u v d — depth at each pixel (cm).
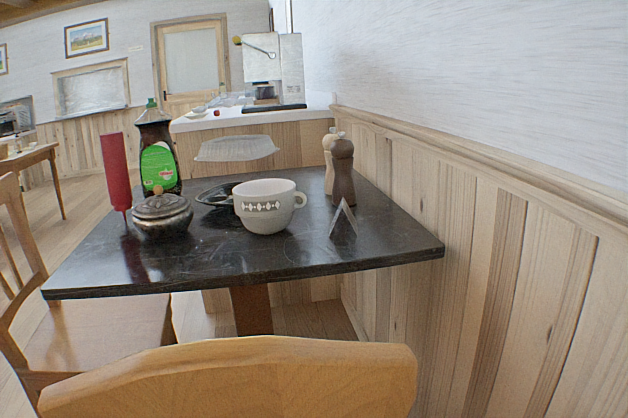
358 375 26.8
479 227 61.1
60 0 422.5
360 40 118.0
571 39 36.5
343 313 176.8
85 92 510.1
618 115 32.0
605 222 33.3
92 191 428.4
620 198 30.8
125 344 85.9
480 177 58.2
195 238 73.2
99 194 411.7
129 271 60.2
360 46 118.9
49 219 332.1
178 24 504.9
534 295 47.3
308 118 160.7
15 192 92.0
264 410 26.4
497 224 55.7
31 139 478.5
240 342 24.7
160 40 507.4
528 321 48.7
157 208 70.8
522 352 50.0
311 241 69.4
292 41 160.6
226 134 157.5
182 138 154.5
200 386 23.7
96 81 509.4
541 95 44.0
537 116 45.5
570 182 36.8
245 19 512.3
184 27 508.7
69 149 513.8
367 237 69.7
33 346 81.1
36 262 95.6
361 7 111.8
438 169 74.1
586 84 35.8
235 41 153.1
